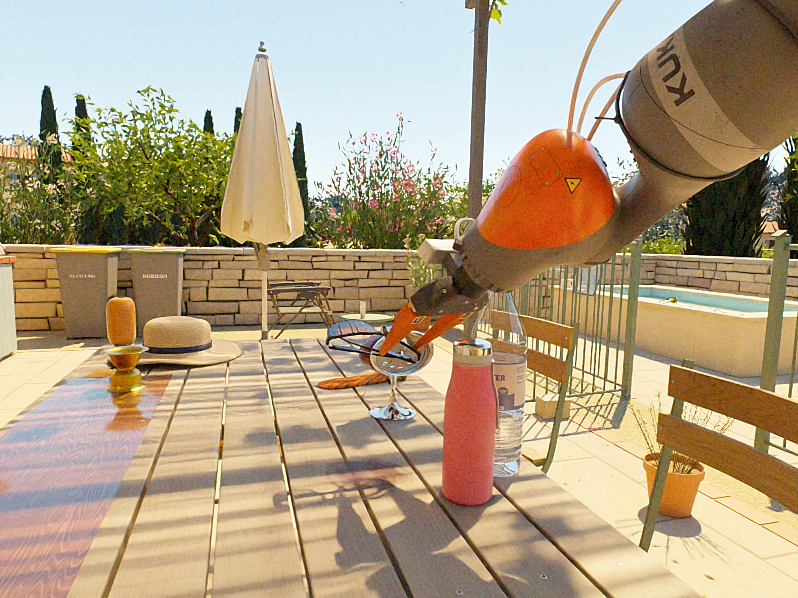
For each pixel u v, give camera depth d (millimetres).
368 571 570
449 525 666
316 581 552
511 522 676
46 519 659
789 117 417
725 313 4576
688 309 4903
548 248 594
